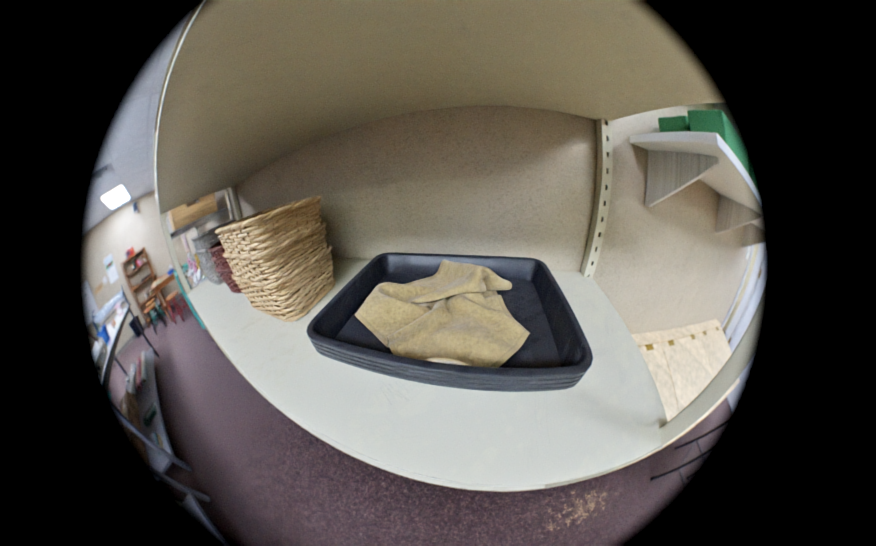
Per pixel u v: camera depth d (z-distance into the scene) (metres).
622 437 0.081
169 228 0.672
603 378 0.165
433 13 0.069
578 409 0.144
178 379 0.658
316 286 0.394
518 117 0.316
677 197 0.203
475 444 0.143
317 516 0.292
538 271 0.338
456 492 0.499
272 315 0.341
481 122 0.346
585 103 0.191
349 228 0.567
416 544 0.226
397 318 0.284
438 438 0.155
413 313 0.289
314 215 0.370
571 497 0.274
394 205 0.495
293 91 0.158
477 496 0.460
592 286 0.355
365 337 0.265
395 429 0.166
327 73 0.145
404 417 0.180
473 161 0.393
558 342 0.206
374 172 0.467
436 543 0.229
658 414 0.068
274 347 0.270
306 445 0.689
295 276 0.333
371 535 0.257
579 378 0.137
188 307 1.680
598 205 0.318
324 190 0.532
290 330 0.314
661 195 0.201
